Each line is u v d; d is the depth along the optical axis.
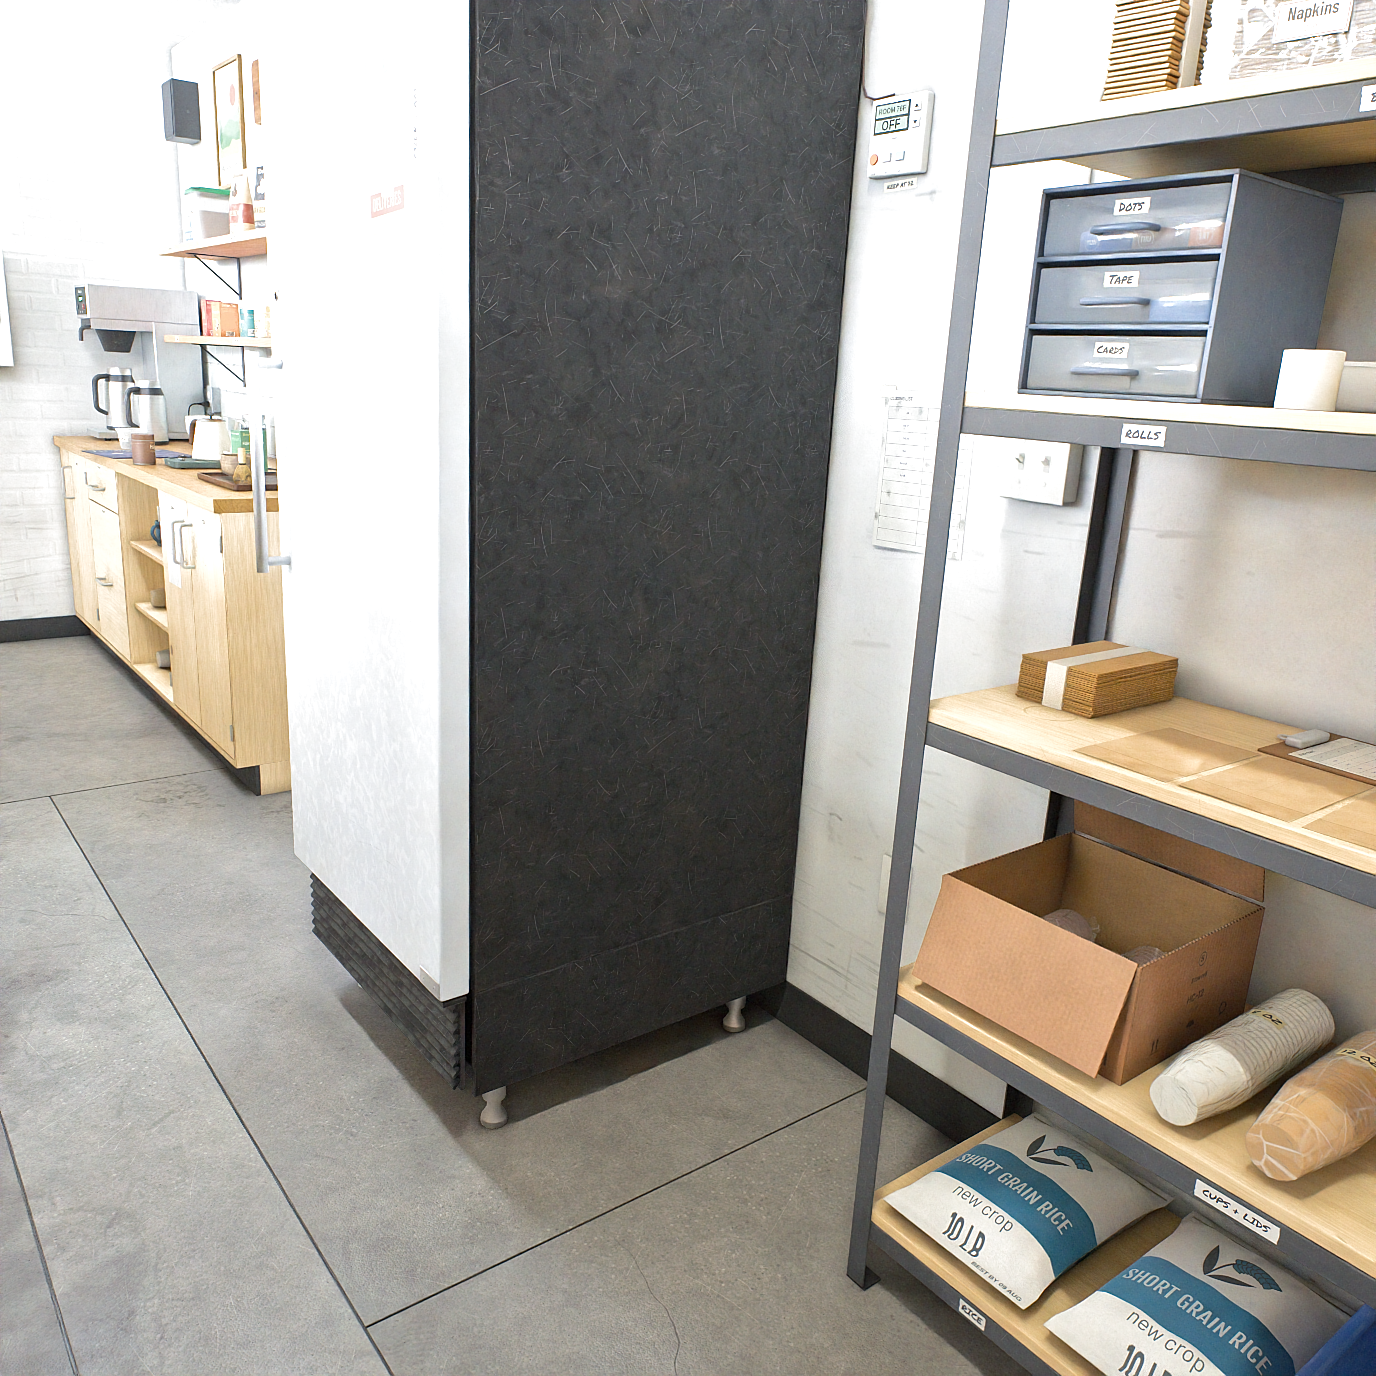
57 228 4.846
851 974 2.245
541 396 1.700
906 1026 2.143
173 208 5.093
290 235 1.957
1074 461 1.690
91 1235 1.751
